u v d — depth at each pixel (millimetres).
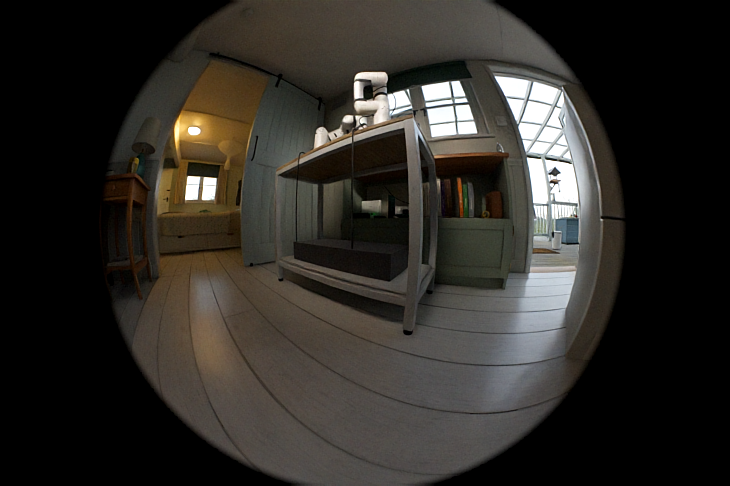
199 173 2538
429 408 156
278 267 851
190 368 116
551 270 610
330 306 623
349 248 645
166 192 1683
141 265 236
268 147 1184
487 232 657
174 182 1926
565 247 1131
